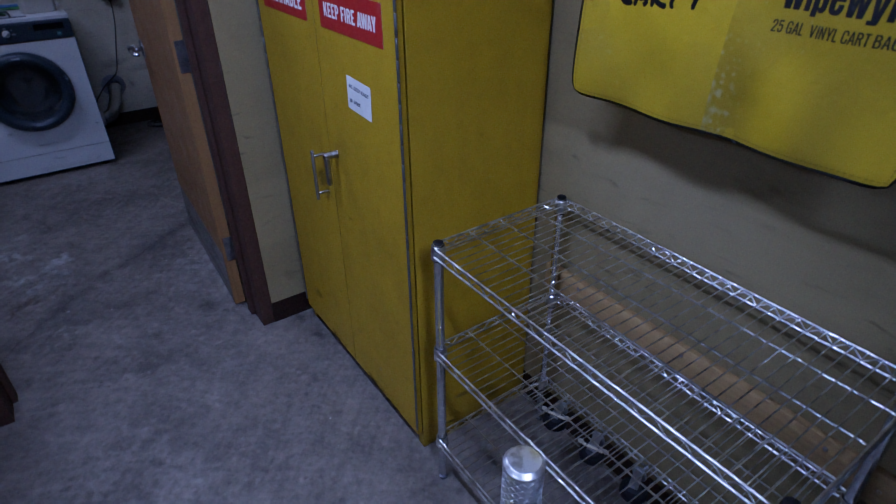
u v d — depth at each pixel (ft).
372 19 4.363
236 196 7.258
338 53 5.029
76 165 12.970
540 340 3.799
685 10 3.549
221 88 6.605
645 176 4.662
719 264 4.351
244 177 7.213
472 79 4.706
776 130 3.294
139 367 7.616
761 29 3.227
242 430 6.714
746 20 3.280
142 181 12.530
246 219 7.468
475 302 5.938
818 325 3.869
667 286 4.162
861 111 2.937
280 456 6.401
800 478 4.348
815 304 3.842
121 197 11.877
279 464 6.312
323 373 7.500
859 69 2.876
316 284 7.768
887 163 2.920
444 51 4.436
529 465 2.764
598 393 6.024
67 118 12.487
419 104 4.509
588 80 4.349
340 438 6.607
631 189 4.822
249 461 6.347
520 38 4.816
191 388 7.288
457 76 4.607
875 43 2.789
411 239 5.075
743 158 3.938
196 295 8.970
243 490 6.040
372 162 5.146
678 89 3.729
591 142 5.026
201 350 7.892
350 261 6.403
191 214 10.179
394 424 6.776
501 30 4.667
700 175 4.250
